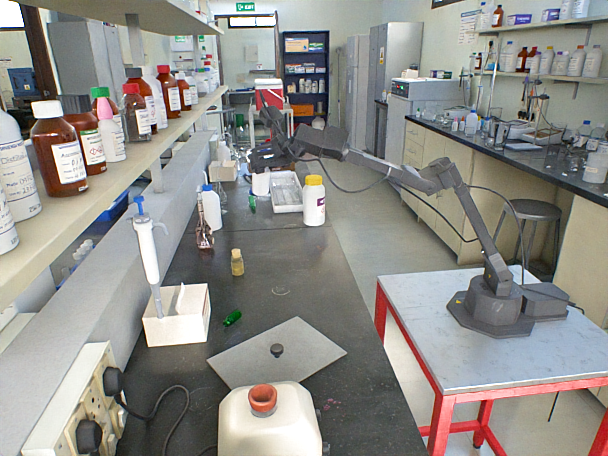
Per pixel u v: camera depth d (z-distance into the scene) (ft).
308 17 21.469
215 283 3.678
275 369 2.608
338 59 22.113
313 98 23.101
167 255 3.946
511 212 7.452
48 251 1.233
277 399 2.015
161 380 2.578
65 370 1.930
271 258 4.111
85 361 1.996
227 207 5.530
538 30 9.561
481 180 8.898
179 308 2.889
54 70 13.099
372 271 9.536
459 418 5.638
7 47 20.792
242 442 1.817
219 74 22.208
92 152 1.909
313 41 21.910
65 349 2.072
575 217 5.807
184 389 2.479
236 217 5.179
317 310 3.258
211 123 23.222
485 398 2.752
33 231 1.322
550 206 7.547
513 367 2.841
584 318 3.341
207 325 3.052
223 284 3.659
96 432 1.732
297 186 6.217
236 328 3.062
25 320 2.321
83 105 1.841
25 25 12.285
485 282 3.393
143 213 2.349
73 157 1.614
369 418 2.277
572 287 5.934
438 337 3.165
